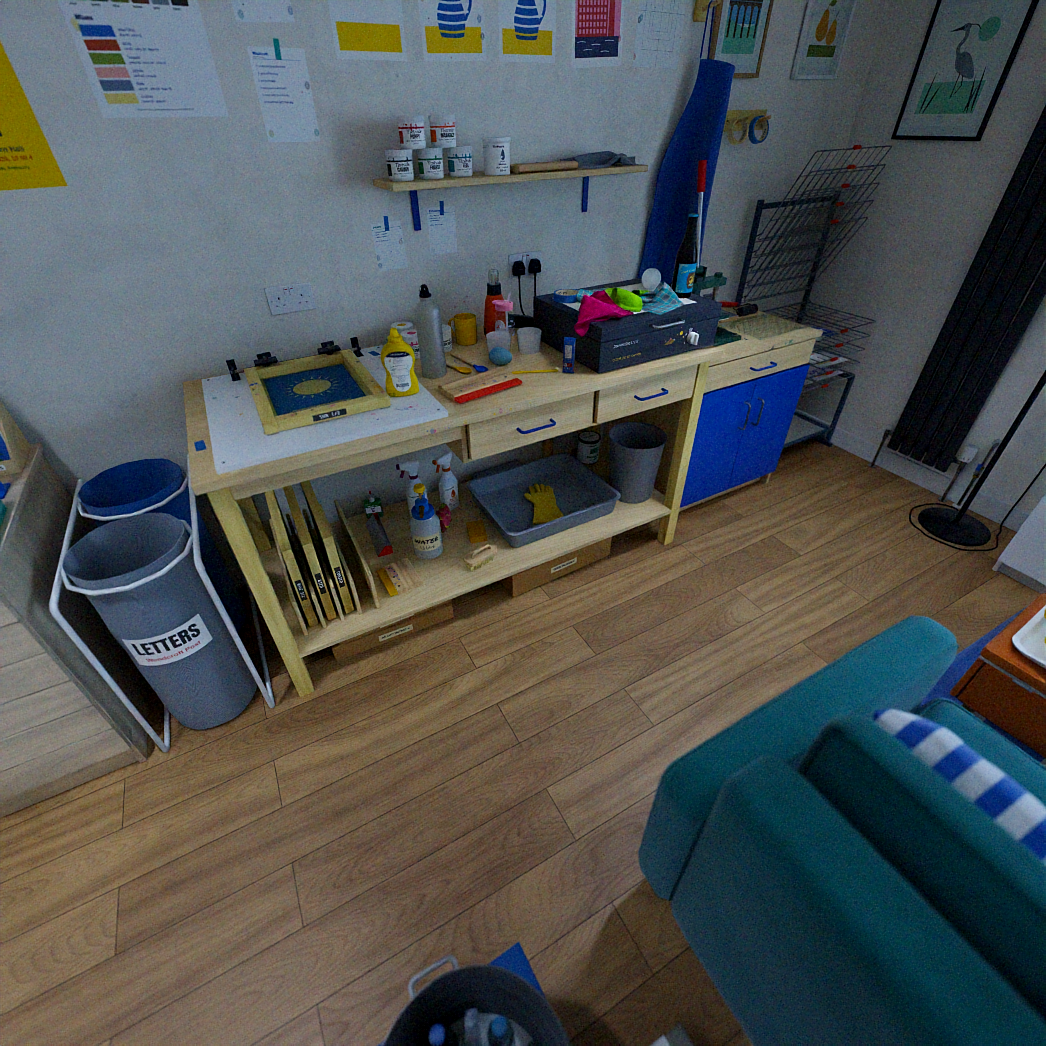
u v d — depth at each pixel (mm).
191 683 1568
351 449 1381
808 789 813
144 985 1213
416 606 1862
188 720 1662
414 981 1029
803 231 2505
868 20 2259
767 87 2198
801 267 2718
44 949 1270
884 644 1201
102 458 1754
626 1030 1137
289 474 1373
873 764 794
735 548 2373
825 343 2779
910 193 2399
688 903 1068
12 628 1225
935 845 720
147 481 1788
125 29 1291
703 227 2211
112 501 1733
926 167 2320
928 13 2161
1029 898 647
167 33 1327
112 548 1499
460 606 2127
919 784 749
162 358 1686
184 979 1220
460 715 1741
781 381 2336
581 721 1715
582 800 1518
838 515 2548
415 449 1514
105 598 1335
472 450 1594
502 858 1404
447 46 1612
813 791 812
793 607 2086
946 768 823
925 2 2159
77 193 1400
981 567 2243
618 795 1527
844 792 828
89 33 1267
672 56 1947
